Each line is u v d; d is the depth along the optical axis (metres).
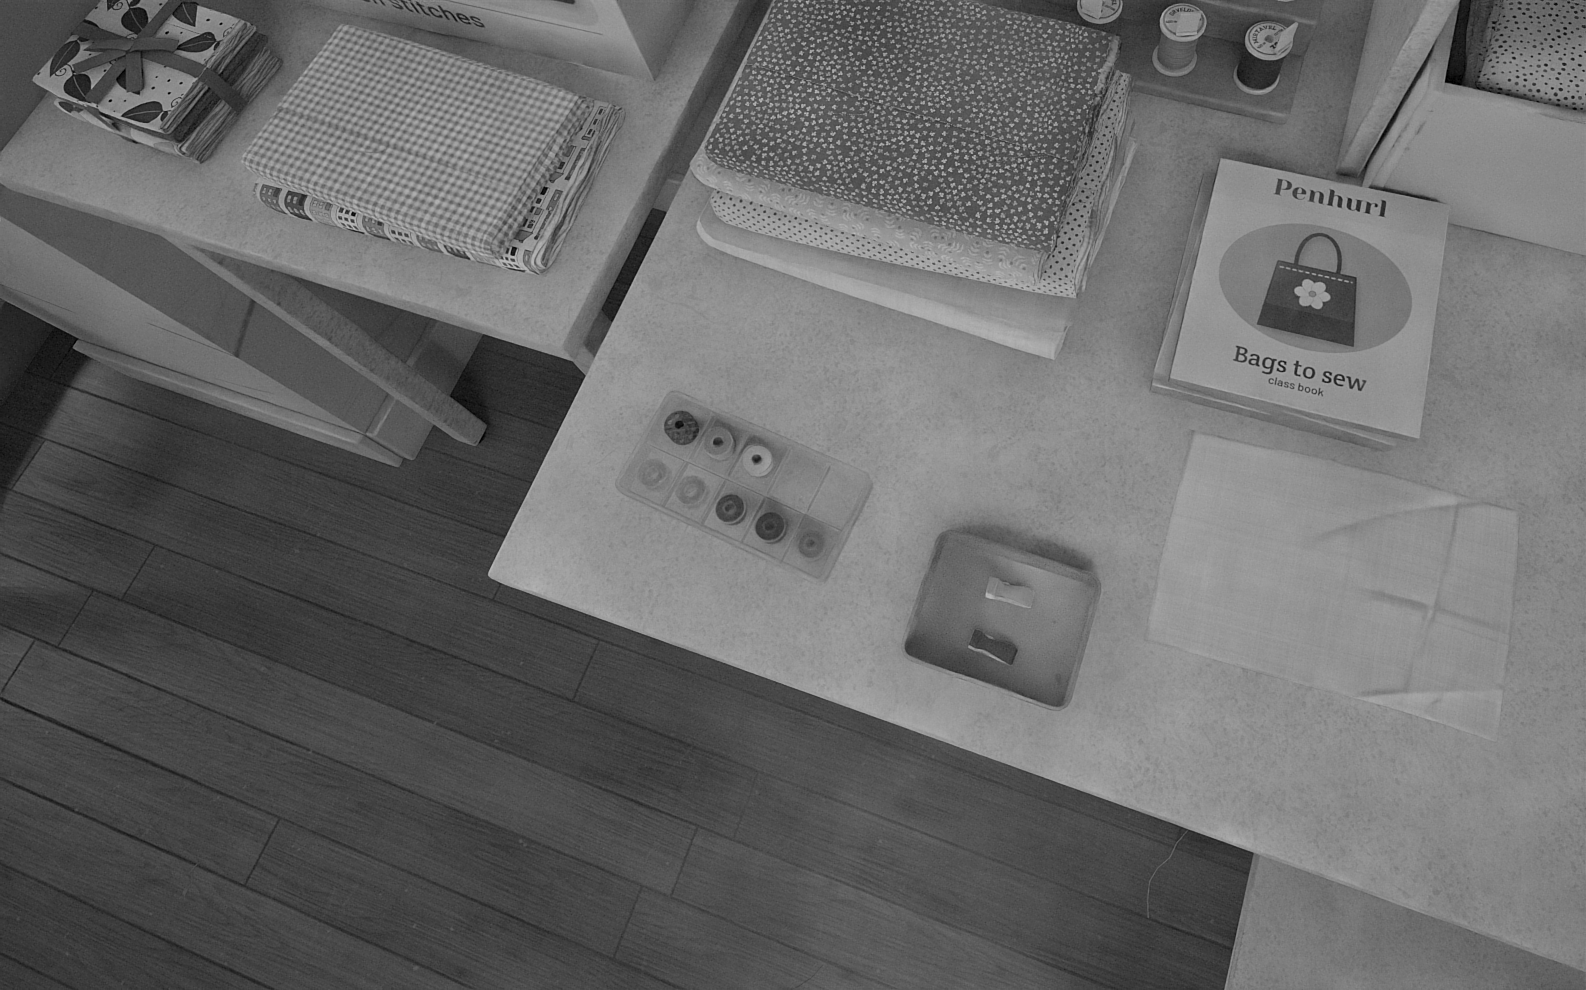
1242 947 0.811
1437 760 0.600
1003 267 0.624
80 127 0.857
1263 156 0.767
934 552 0.646
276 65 0.862
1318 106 0.780
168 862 1.326
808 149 0.636
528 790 1.329
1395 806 0.592
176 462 1.546
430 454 1.522
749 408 0.716
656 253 0.770
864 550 0.671
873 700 0.635
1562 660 0.616
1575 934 0.562
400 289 0.773
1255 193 0.716
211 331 1.141
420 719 1.374
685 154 1.495
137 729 1.395
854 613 0.656
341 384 1.355
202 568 1.478
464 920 1.275
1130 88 0.697
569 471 0.707
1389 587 0.639
